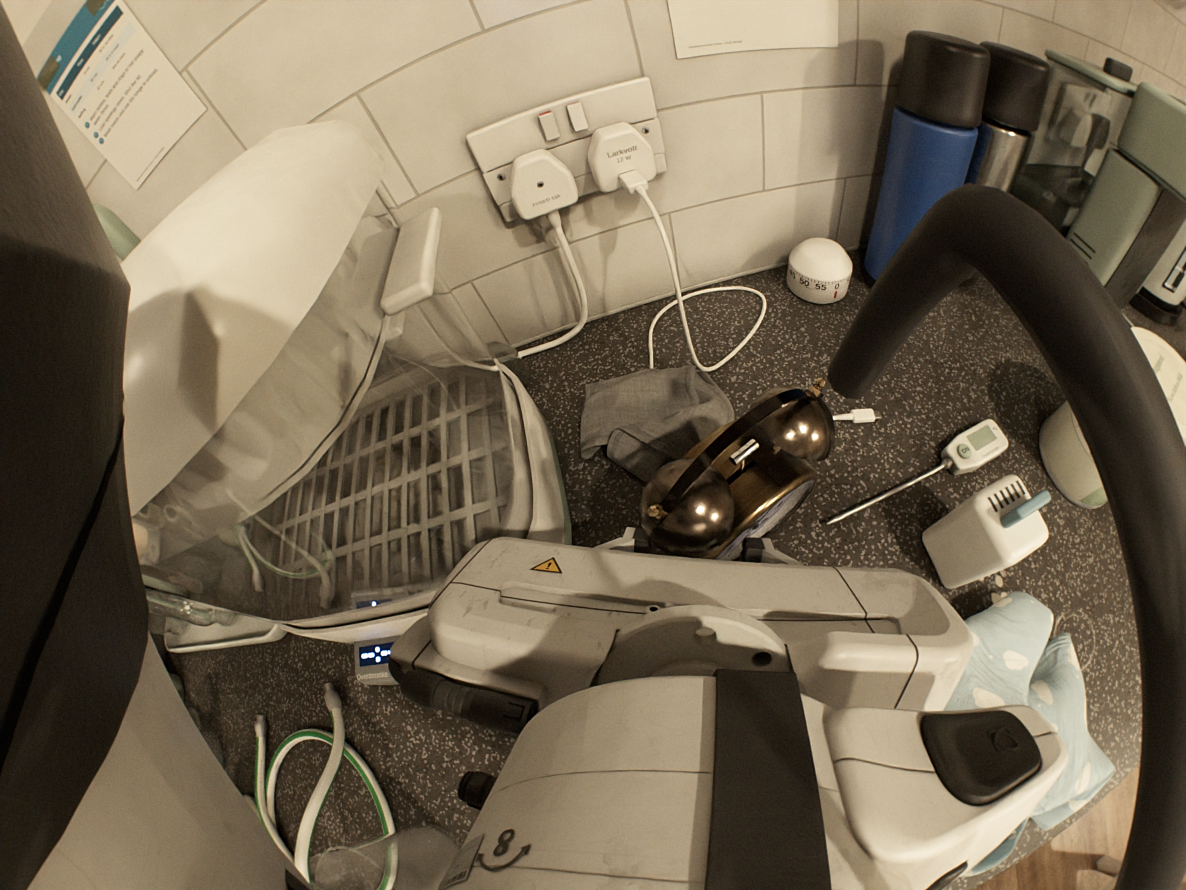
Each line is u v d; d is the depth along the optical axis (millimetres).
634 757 52
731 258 395
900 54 196
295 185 88
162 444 70
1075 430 192
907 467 275
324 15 138
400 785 254
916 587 128
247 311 74
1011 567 212
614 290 409
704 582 147
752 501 194
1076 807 93
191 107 145
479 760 255
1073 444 195
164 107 133
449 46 185
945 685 84
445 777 252
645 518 189
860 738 52
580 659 109
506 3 167
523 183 265
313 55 158
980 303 320
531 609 134
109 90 95
